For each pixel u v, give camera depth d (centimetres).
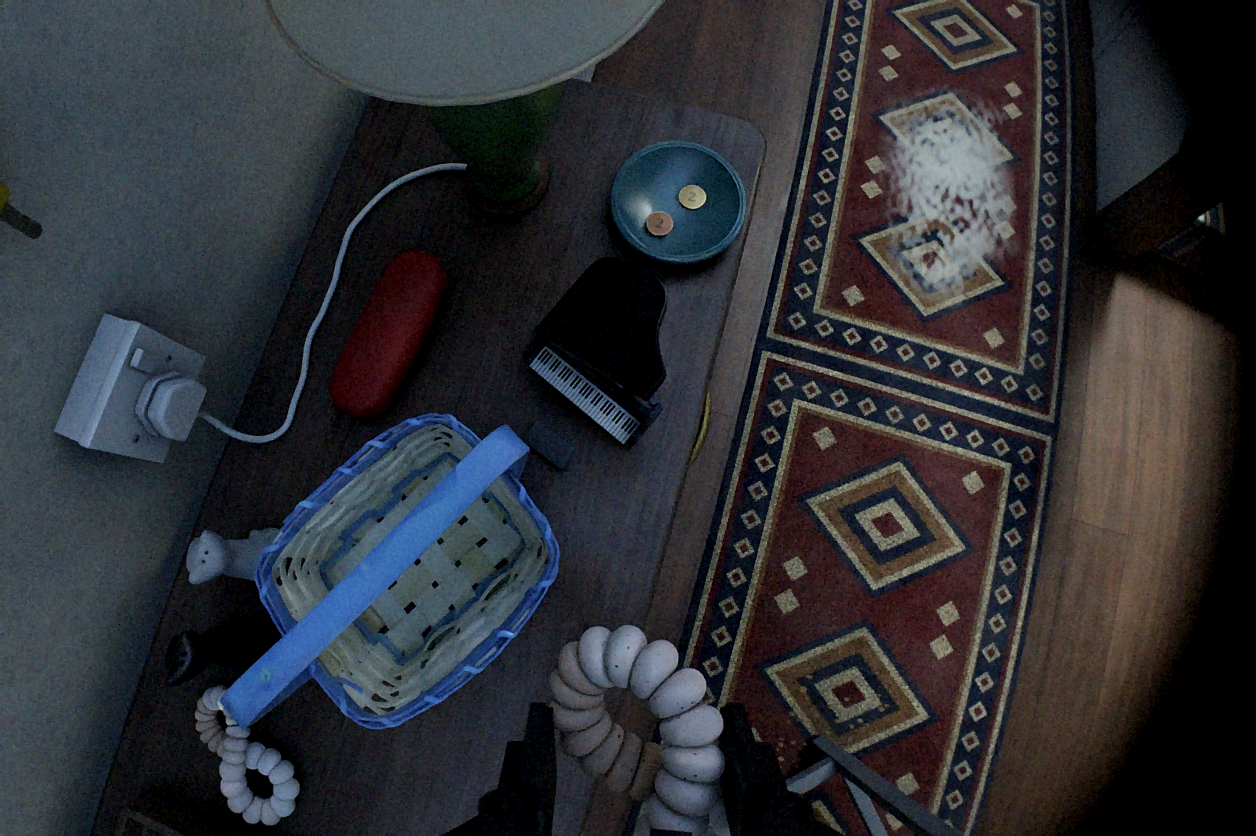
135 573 54.3
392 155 63.7
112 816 50.9
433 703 40.6
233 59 48.2
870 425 129.7
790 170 145.4
